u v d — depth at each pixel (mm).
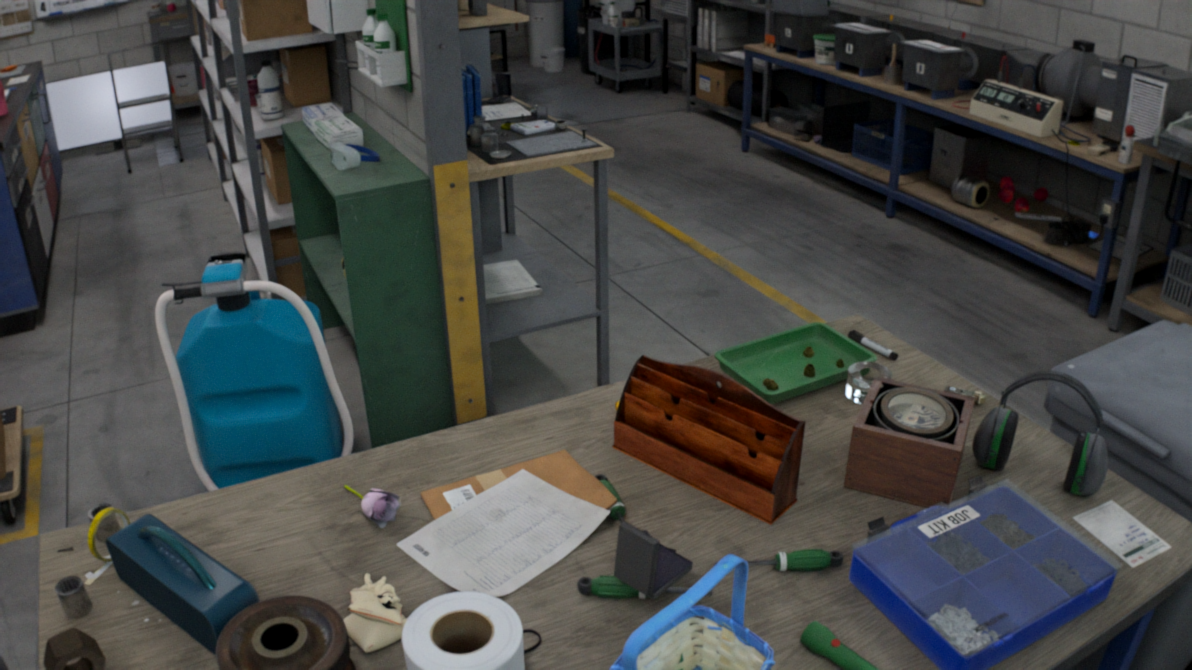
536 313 3292
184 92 7415
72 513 2794
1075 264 3918
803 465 1638
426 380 3105
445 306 2980
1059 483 1546
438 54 2635
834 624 1287
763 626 1293
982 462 1584
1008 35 4656
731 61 6329
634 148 6152
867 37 4800
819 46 5169
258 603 1185
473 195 2900
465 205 2865
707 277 4295
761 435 1524
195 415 2650
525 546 1460
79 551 1446
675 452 1599
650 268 4400
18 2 6805
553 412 1821
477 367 3122
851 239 4673
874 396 1597
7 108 4125
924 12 5170
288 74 3814
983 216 4458
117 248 4869
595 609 1338
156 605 1322
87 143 6642
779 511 1511
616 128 6605
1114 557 1360
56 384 3544
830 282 4217
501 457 1690
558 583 1390
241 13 3502
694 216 5000
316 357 2703
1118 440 1641
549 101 7378
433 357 3082
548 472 1636
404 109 2951
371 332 2943
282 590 1378
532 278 3510
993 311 3915
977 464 1613
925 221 4889
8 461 2817
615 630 1299
